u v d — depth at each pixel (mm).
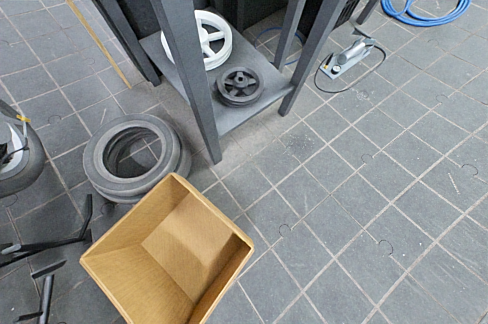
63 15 1045
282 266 653
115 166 759
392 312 621
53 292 628
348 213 720
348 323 607
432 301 636
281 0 1073
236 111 636
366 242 685
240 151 801
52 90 890
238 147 808
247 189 744
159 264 645
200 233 681
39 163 698
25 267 651
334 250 674
